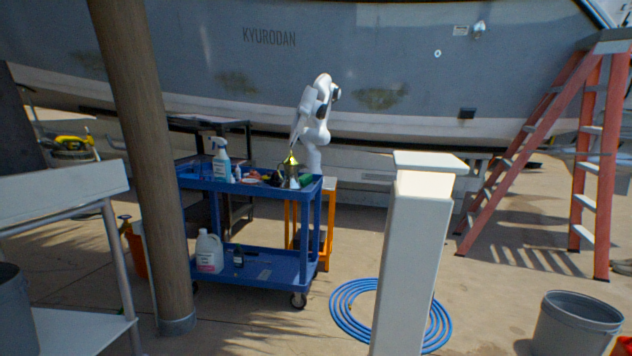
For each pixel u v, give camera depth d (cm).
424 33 299.1
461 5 288.6
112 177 138.1
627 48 246.3
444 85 313.6
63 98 412.4
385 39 304.6
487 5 286.8
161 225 166.6
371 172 389.0
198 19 321.7
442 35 298.1
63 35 349.0
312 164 251.0
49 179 115.2
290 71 327.1
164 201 163.1
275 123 353.5
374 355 141.5
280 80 332.1
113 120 421.7
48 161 505.2
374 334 138.2
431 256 119.8
